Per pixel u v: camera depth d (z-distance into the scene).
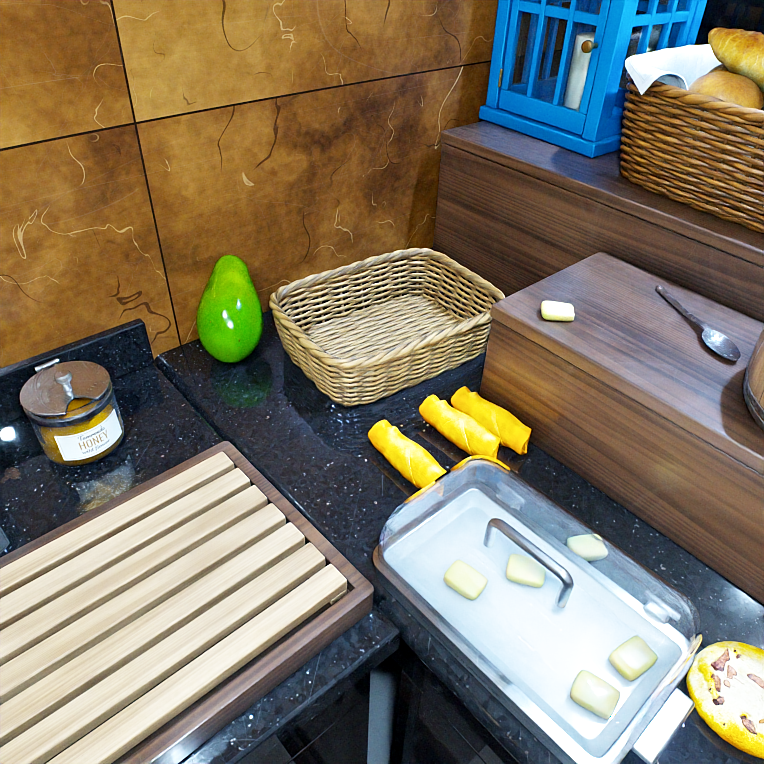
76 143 0.573
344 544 0.547
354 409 0.687
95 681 0.414
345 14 0.691
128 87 0.579
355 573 0.489
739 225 0.631
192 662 0.421
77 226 0.613
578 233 0.741
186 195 0.675
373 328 0.797
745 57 0.625
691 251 0.643
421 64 0.799
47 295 0.627
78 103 0.557
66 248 0.616
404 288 0.896
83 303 0.657
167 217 0.673
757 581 0.505
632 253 0.697
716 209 0.642
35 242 0.593
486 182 0.818
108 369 0.700
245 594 0.463
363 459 0.628
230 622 0.445
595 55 0.725
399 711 0.694
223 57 0.625
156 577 0.471
